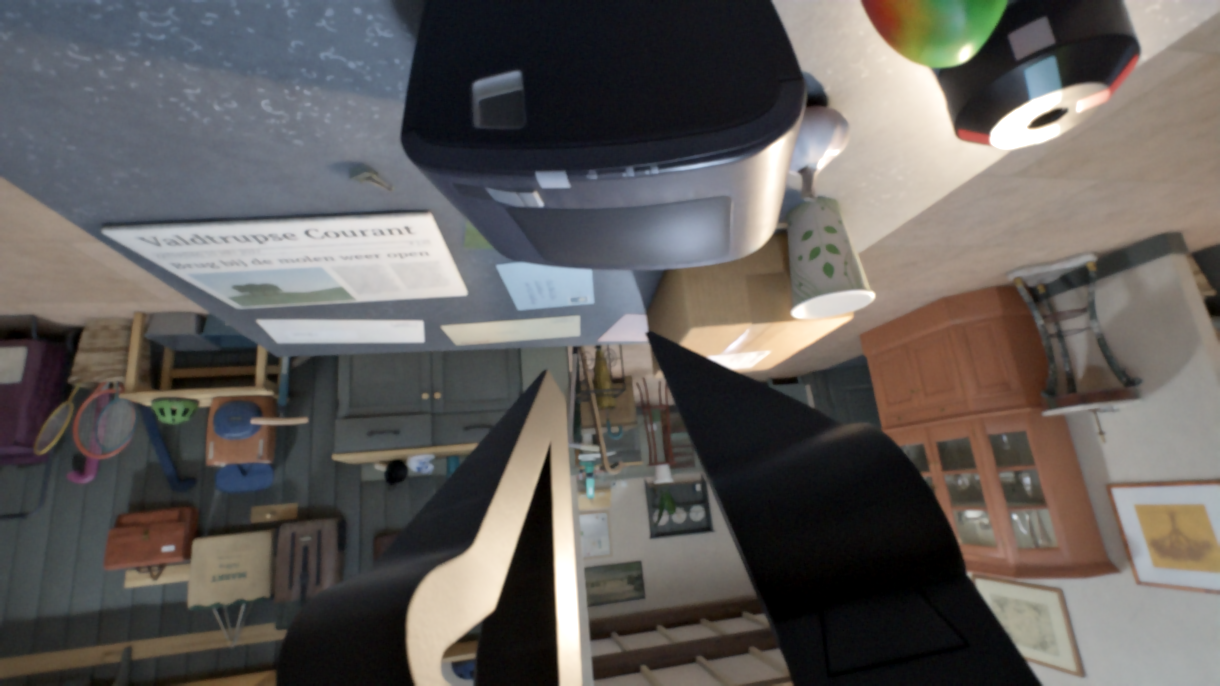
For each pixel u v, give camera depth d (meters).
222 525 2.698
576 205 0.259
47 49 0.296
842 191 0.531
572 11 0.251
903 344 3.957
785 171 0.254
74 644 2.464
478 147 0.246
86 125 0.353
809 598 0.052
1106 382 3.106
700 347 0.658
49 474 2.510
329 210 0.480
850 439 0.057
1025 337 3.411
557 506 0.110
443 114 0.254
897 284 3.227
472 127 0.249
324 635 0.065
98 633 2.492
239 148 0.389
